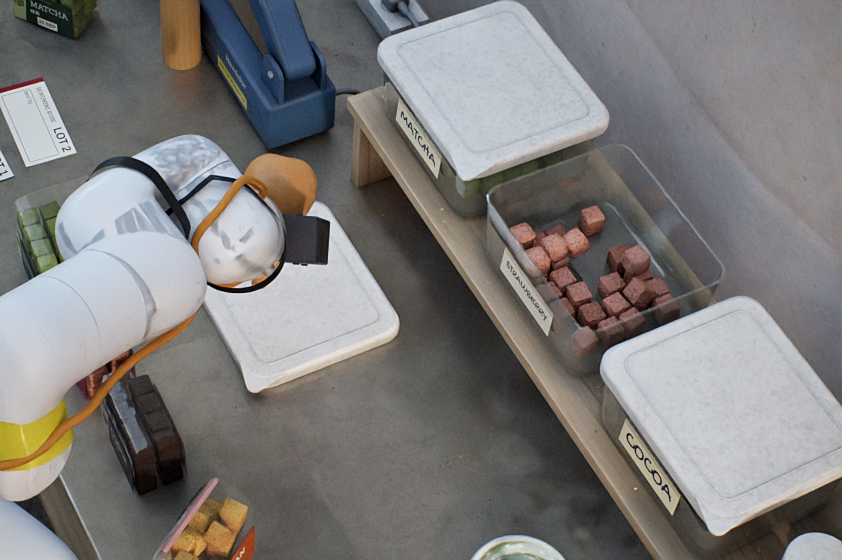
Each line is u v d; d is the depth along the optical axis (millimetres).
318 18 2033
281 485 1645
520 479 1667
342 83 1971
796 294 1725
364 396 1713
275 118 1857
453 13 2268
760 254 1747
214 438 1672
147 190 1342
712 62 1700
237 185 1384
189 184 1388
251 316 1746
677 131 1820
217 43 1924
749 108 1663
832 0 1486
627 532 1638
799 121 1595
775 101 1617
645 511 1518
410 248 1831
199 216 1382
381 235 1839
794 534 1514
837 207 1605
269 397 1705
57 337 1226
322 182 1879
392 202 1868
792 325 1755
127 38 1993
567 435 1701
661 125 1851
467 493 1653
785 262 1716
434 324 1772
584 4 1932
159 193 1372
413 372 1734
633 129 1916
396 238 1838
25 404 1232
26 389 1225
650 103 1860
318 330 1741
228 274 1393
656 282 1645
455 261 1683
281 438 1677
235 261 1385
